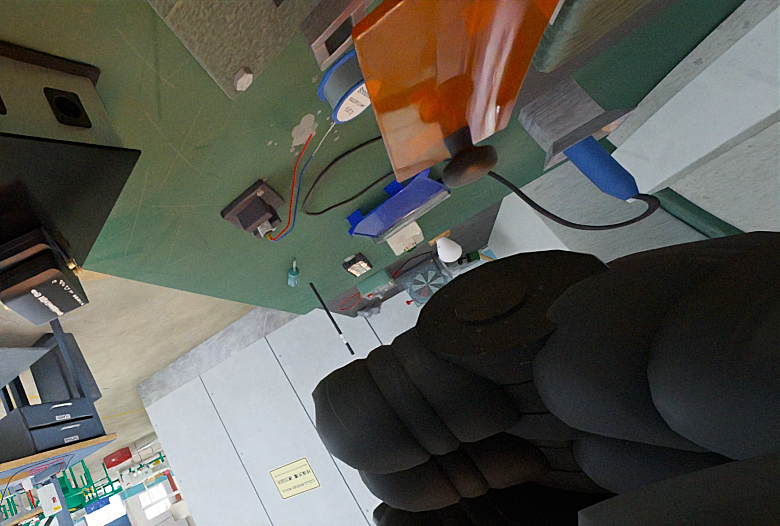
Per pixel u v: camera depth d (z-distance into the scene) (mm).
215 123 454
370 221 838
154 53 354
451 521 66
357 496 3922
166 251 654
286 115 492
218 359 4625
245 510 4516
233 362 4533
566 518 60
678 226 1169
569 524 60
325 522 4081
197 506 4830
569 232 1235
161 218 568
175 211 567
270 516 4370
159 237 608
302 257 946
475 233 1718
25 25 299
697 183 1019
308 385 4119
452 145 203
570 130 575
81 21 310
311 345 4093
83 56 331
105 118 329
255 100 450
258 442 4411
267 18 287
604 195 1212
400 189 761
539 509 62
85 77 339
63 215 347
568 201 1237
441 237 1434
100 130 320
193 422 4824
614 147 1102
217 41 285
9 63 302
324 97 489
